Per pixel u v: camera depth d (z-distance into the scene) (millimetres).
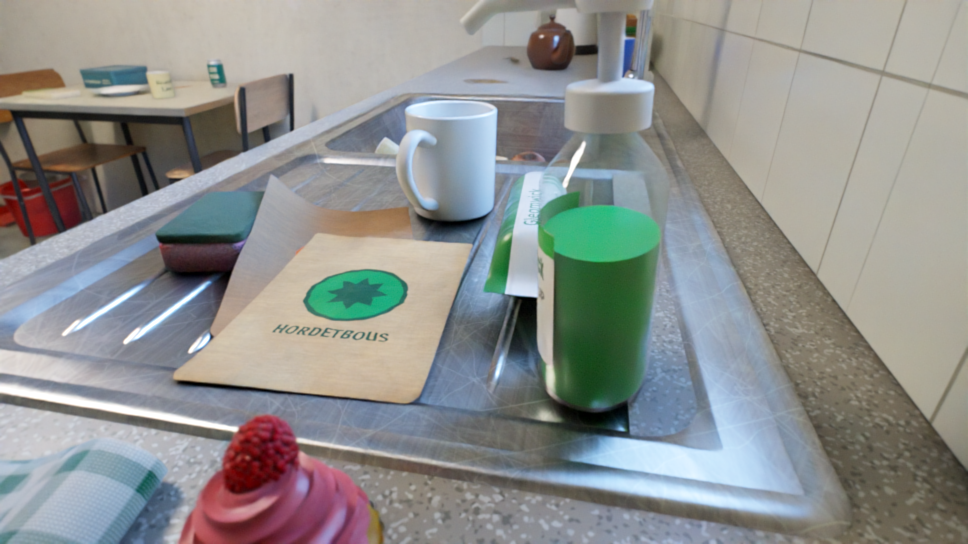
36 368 285
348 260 403
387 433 241
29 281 371
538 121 1038
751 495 209
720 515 202
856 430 245
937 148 259
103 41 2527
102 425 250
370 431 242
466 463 224
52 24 2541
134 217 488
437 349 310
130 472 203
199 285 374
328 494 149
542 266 240
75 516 182
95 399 260
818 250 377
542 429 243
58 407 258
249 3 2304
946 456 230
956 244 240
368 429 244
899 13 302
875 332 298
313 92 2430
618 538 197
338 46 2311
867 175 321
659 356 296
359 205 520
